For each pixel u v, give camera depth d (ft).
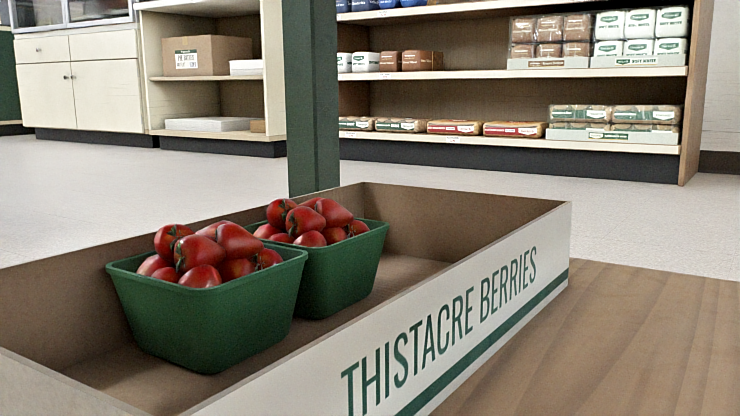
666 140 7.997
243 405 0.816
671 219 6.043
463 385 1.416
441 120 9.913
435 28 11.006
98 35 13.298
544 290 1.889
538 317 1.821
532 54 8.808
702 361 1.526
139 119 12.995
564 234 2.009
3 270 1.351
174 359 1.471
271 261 1.552
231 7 12.075
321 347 0.949
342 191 2.379
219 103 14.336
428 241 2.371
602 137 8.435
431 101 11.301
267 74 10.849
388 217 2.455
